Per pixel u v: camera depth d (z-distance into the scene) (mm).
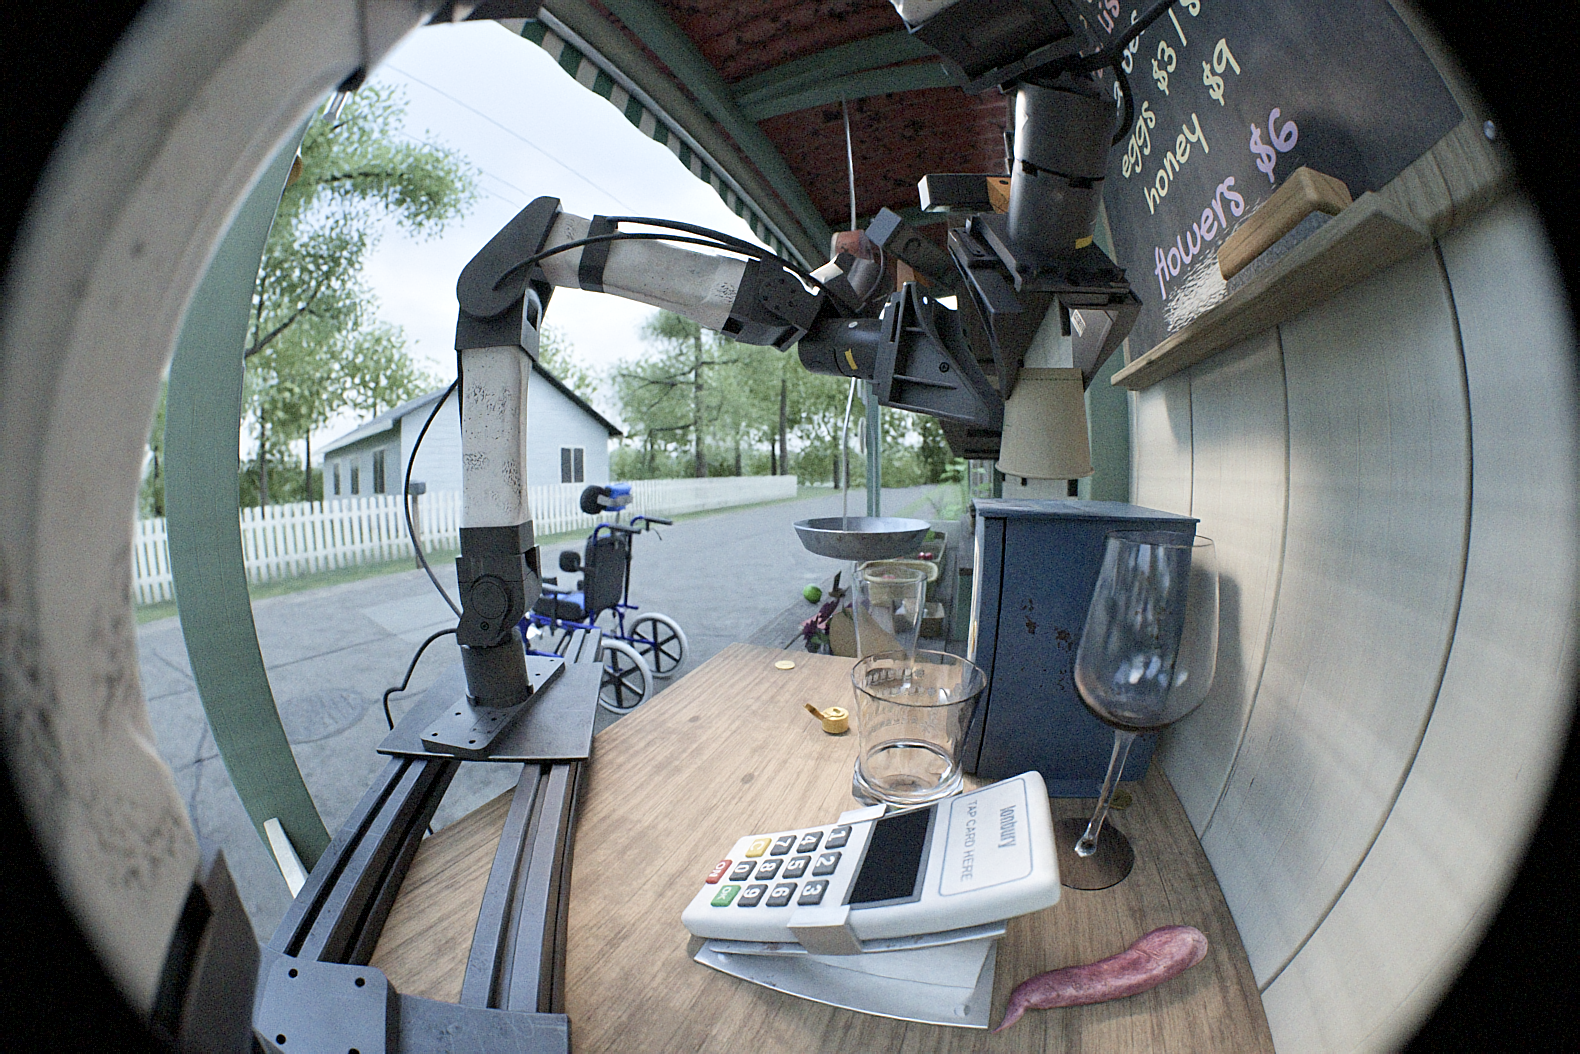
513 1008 98
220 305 141
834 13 621
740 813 313
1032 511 325
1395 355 67
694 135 865
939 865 162
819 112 994
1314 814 92
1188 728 265
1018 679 322
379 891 147
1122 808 252
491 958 122
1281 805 122
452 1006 84
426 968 119
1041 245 218
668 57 612
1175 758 273
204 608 149
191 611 137
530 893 172
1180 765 261
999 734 330
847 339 387
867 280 408
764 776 364
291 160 153
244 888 405
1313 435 141
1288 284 107
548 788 269
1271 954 68
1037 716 317
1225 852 157
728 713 478
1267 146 100
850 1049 118
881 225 311
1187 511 318
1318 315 119
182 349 117
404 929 138
